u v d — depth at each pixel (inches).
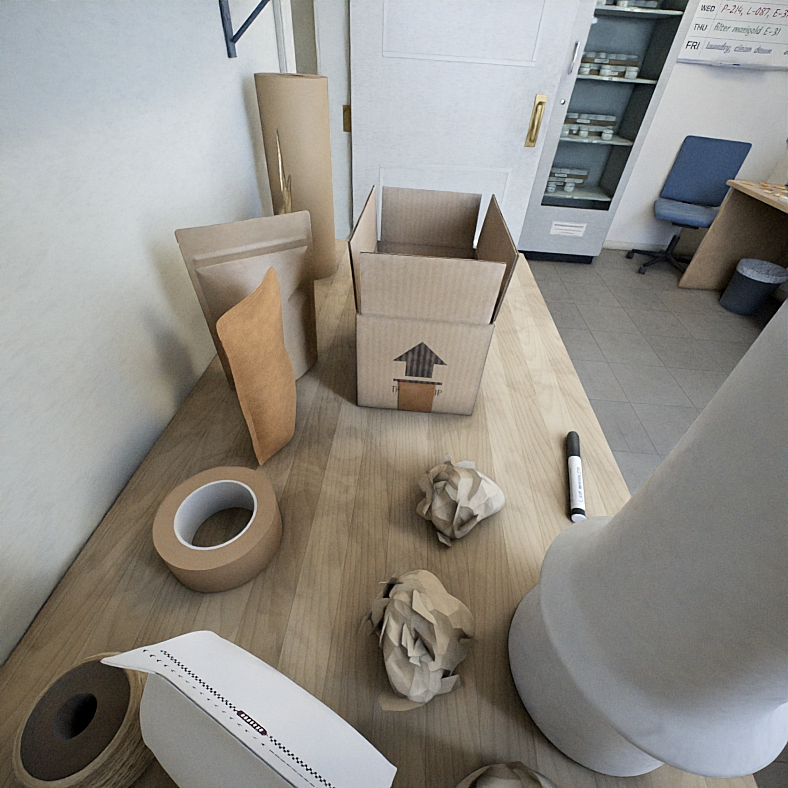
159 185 19.33
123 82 16.41
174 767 8.13
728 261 111.49
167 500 15.26
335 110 67.45
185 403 21.91
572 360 86.35
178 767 8.02
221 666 8.30
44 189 13.34
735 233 106.44
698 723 7.93
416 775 11.20
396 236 25.15
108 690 10.14
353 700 12.42
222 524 16.65
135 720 9.89
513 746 11.78
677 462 7.22
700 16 98.59
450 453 20.22
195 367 24.19
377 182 73.47
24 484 13.53
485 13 59.41
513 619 13.73
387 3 57.43
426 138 69.58
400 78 63.57
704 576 6.51
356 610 14.41
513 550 16.46
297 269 20.57
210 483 15.94
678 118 112.98
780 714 8.34
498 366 25.99
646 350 90.91
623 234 135.19
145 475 18.26
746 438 5.65
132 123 17.15
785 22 98.11
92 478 16.61
